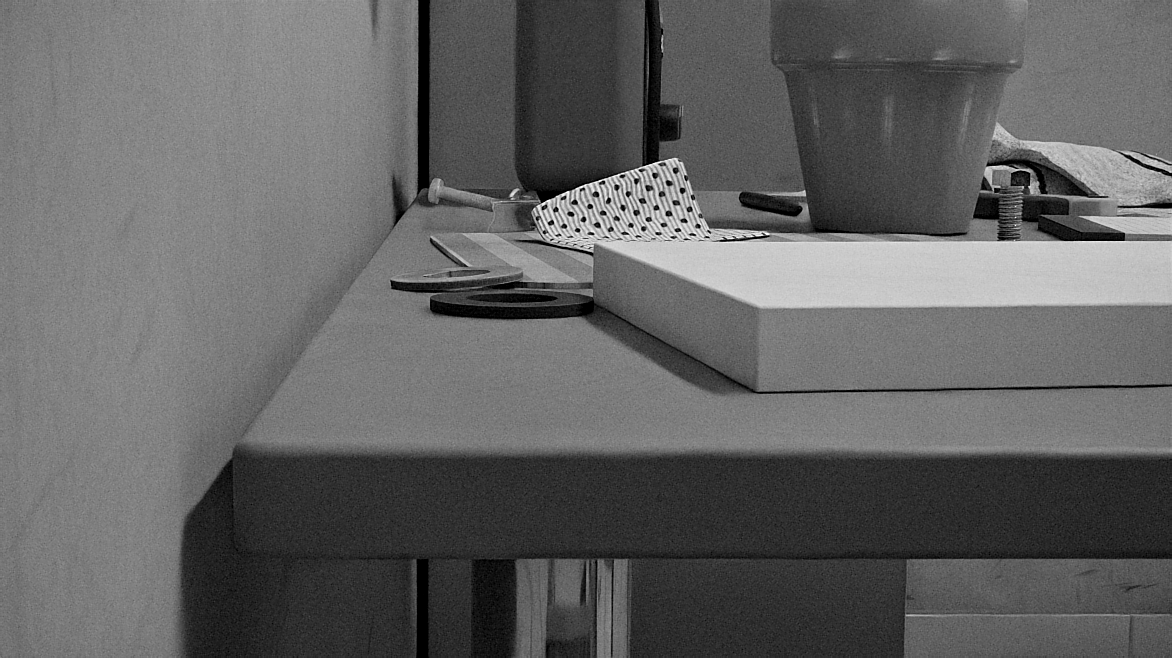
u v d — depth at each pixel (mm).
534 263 812
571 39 1229
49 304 278
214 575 449
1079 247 679
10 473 255
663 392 474
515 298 670
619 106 1233
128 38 337
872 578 1796
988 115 1041
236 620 489
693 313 534
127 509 339
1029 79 2682
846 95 1025
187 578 408
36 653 271
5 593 253
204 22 427
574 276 754
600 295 663
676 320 554
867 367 478
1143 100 2694
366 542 399
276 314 577
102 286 316
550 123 1237
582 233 918
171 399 386
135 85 344
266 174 549
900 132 1021
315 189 705
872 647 1804
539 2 1228
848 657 1804
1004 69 1031
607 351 550
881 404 459
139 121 348
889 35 1002
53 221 280
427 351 545
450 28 1714
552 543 402
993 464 405
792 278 544
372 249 1058
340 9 818
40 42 271
